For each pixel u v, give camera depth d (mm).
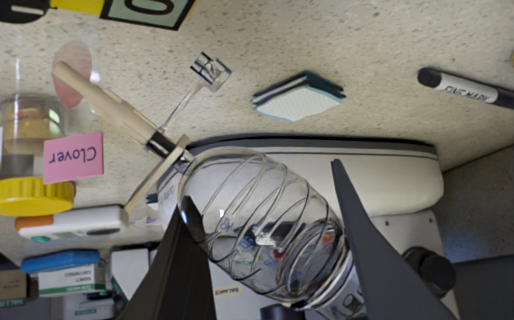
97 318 1869
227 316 951
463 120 443
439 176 491
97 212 587
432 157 493
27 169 264
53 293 1085
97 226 585
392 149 458
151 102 314
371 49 281
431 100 379
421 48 289
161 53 255
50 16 212
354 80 322
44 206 276
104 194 541
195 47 253
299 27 247
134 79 280
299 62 285
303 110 331
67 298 1864
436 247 512
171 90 300
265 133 406
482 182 601
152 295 125
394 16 249
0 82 264
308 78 300
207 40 248
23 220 573
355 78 319
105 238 860
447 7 247
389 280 105
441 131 469
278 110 323
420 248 501
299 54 276
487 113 431
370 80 325
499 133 504
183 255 140
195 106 330
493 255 586
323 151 419
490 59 317
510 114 443
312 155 412
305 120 387
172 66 270
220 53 263
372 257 111
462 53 303
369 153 443
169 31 235
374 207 453
